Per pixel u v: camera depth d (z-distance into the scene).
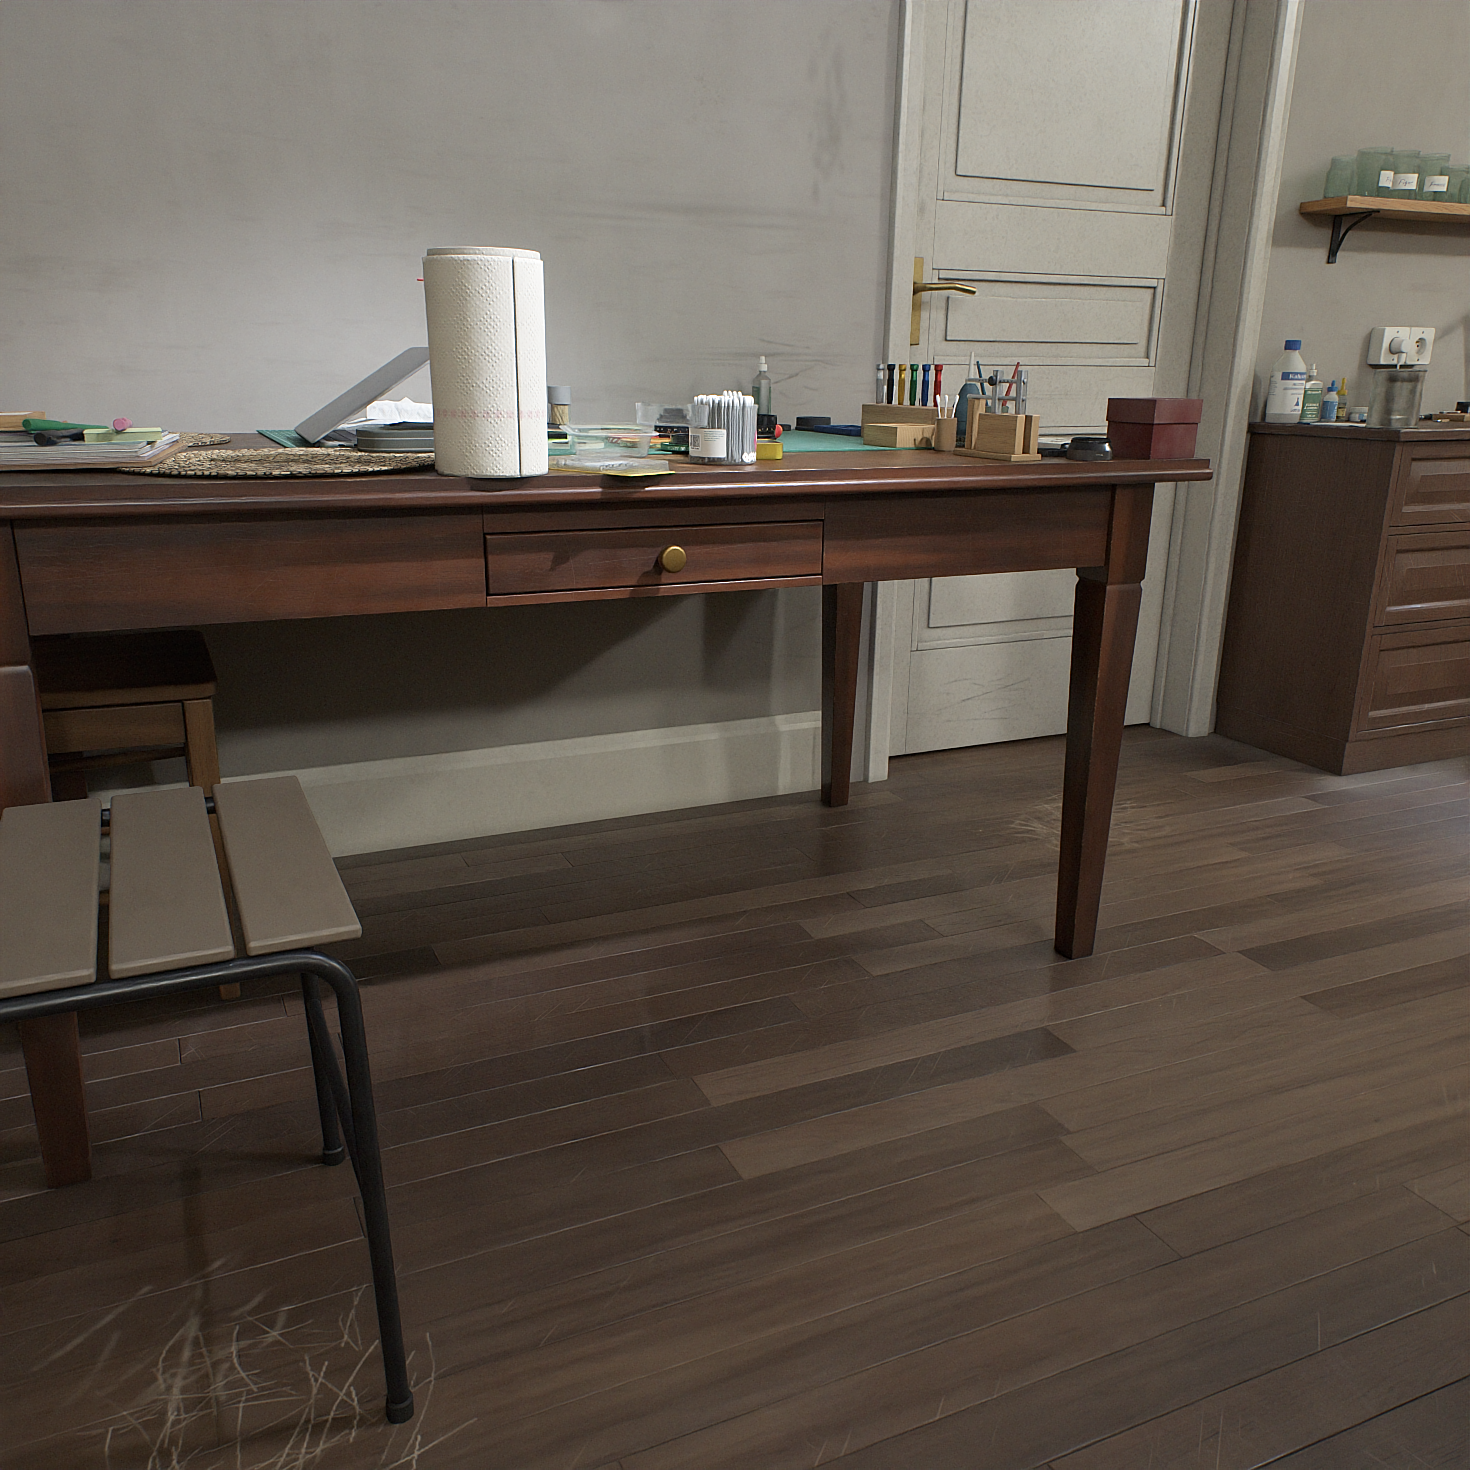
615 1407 1.107
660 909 2.106
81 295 1.937
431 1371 1.144
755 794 2.649
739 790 2.630
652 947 1.969
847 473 1.522
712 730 2.575
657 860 2.313
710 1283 1.255
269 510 1.259
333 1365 1.151
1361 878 2.278
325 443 1.617
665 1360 1.159
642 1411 1.103
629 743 2.503
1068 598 3.025
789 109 2.317
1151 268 2.869
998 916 2.097
